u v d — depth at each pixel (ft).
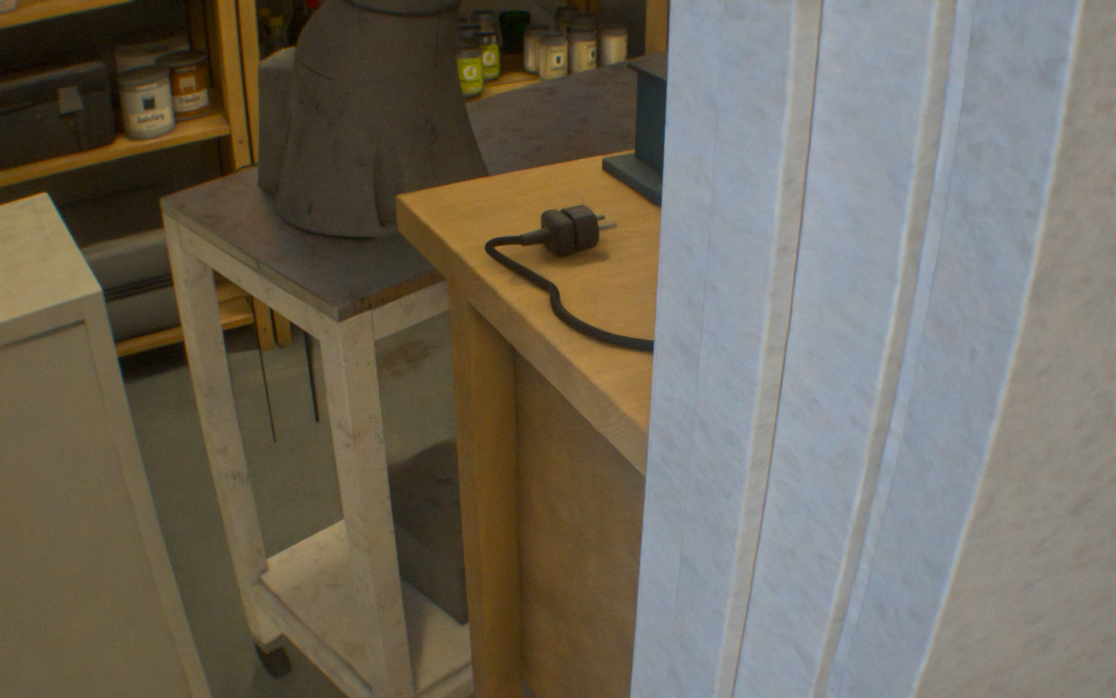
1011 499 0.947
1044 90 0.749
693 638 1.446
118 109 7.453
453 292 3.156
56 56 6.679
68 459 3.696
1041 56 0.744
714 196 1.145
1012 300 0.836
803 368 1.142
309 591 4.767
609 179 3.205
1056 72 0.731
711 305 1.206
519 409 3.322
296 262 3.402
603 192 3.118
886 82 0.916
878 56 0.915
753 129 1.052
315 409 4.984
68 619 3.978
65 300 3.387
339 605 4.696
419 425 7.162
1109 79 0.731
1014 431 0.898
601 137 4.392
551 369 2.426
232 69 6.799
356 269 3.356
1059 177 0.765
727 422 1.237
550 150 4.257
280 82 3.694
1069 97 0.729
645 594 1.631
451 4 3.398
